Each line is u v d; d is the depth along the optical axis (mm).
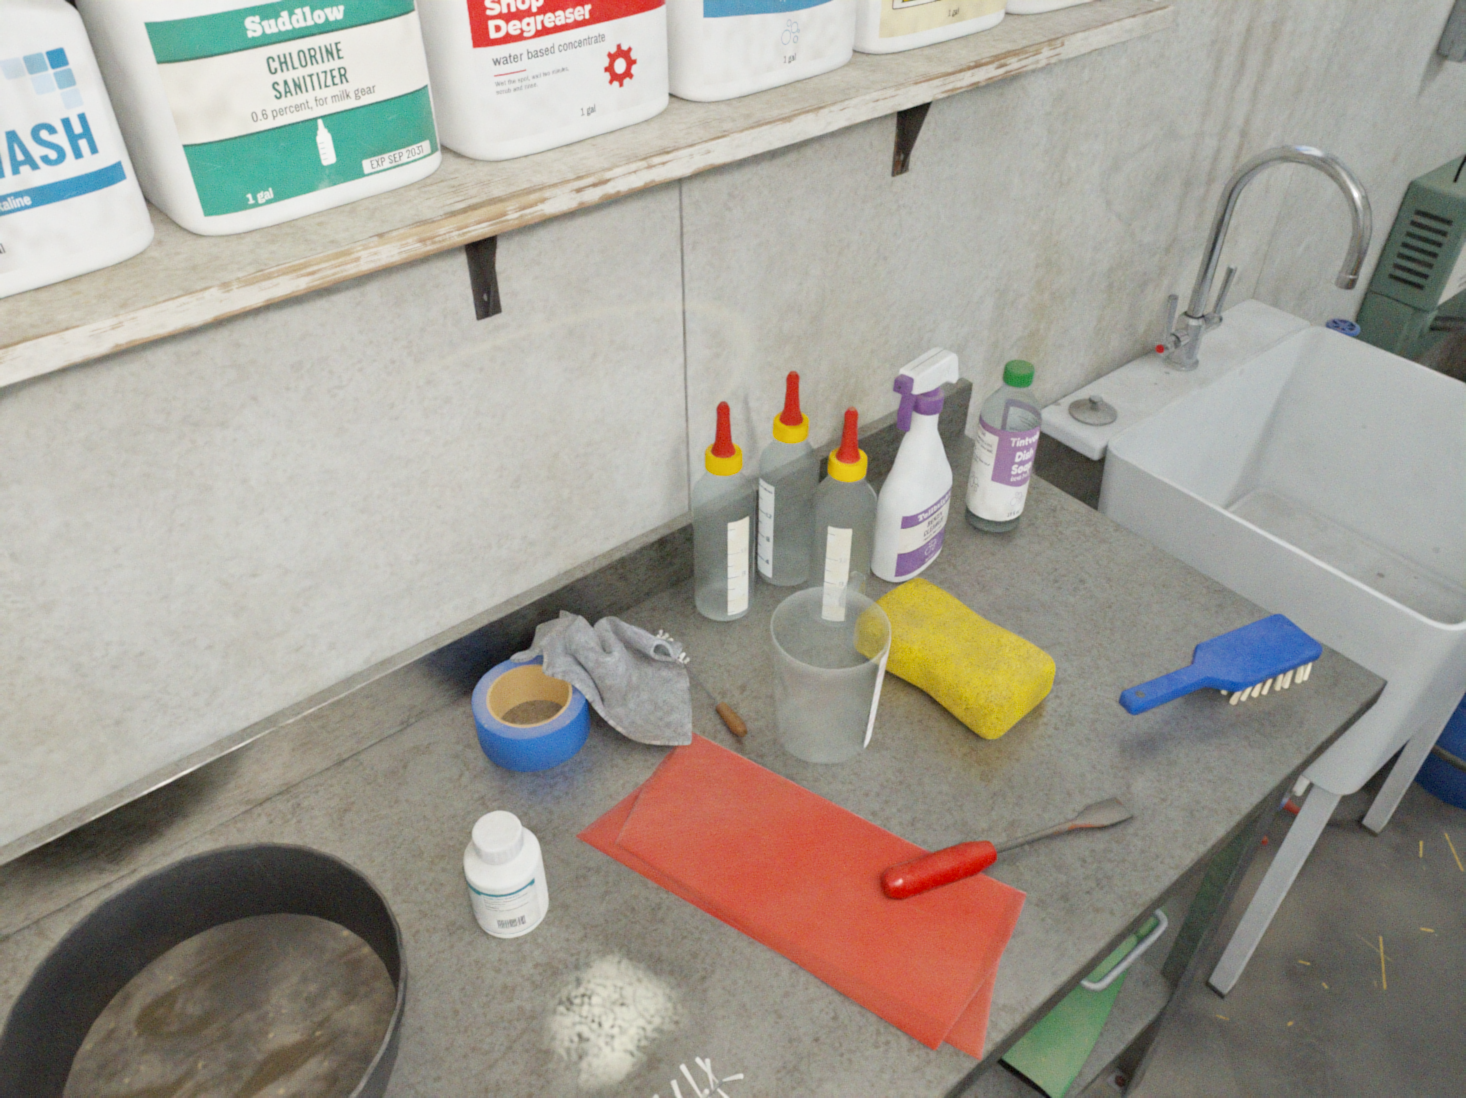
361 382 924
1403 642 1327
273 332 855
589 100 732
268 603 975
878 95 826
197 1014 885
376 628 1067
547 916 956
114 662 909
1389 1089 1737
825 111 800
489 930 933
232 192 618
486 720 1061
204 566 917
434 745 1099
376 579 1037
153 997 896
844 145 1140
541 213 693
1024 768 1078
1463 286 2246
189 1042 868
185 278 596
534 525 1131
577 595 1180
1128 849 1008
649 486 1210
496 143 708
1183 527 1510
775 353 1232
